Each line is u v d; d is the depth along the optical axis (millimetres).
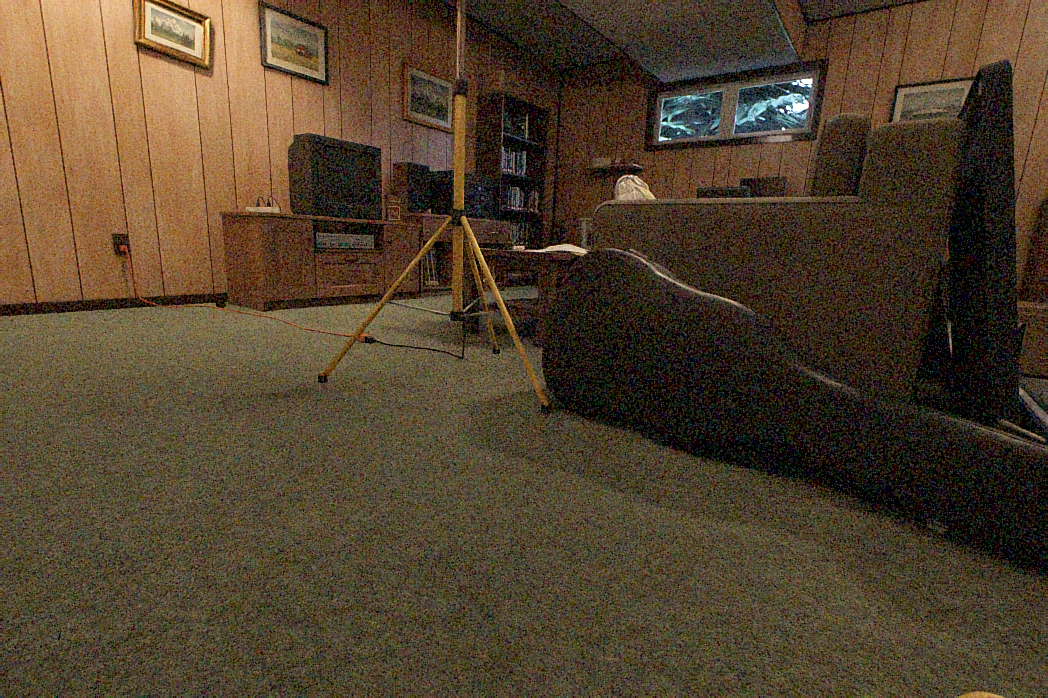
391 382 1586
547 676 535
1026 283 3567
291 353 1905
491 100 4593
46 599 613
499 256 2261
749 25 3654
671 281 1160
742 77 4595
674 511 884
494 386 1593
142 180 2729
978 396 1443
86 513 797
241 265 2924
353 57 3609
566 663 553
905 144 1066
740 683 538
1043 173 3551
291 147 3029
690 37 3905
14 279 2392
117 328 2218
